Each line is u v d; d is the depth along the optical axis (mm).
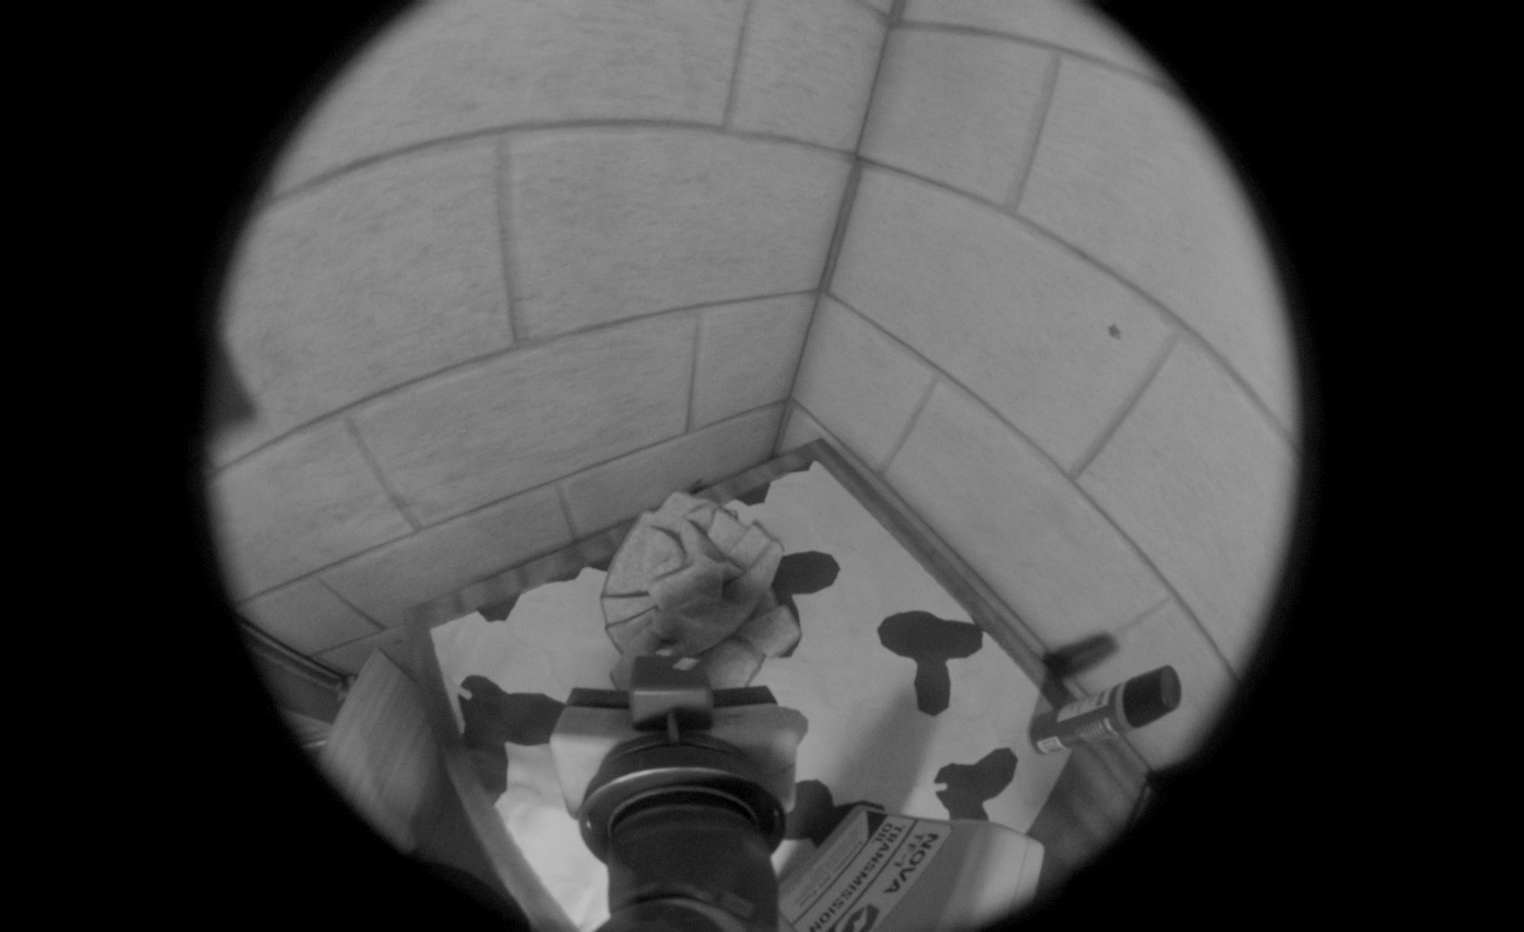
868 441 559
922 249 387
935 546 506
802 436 681
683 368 478
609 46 182
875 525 495
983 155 280
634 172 279
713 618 354
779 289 485
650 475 579
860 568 443
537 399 373
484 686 260
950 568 458
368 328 208
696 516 423
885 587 427
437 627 284
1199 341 173
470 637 290
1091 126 178
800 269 482
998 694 326
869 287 468
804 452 575
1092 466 296
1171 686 151
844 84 309
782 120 313
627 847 57
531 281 291
